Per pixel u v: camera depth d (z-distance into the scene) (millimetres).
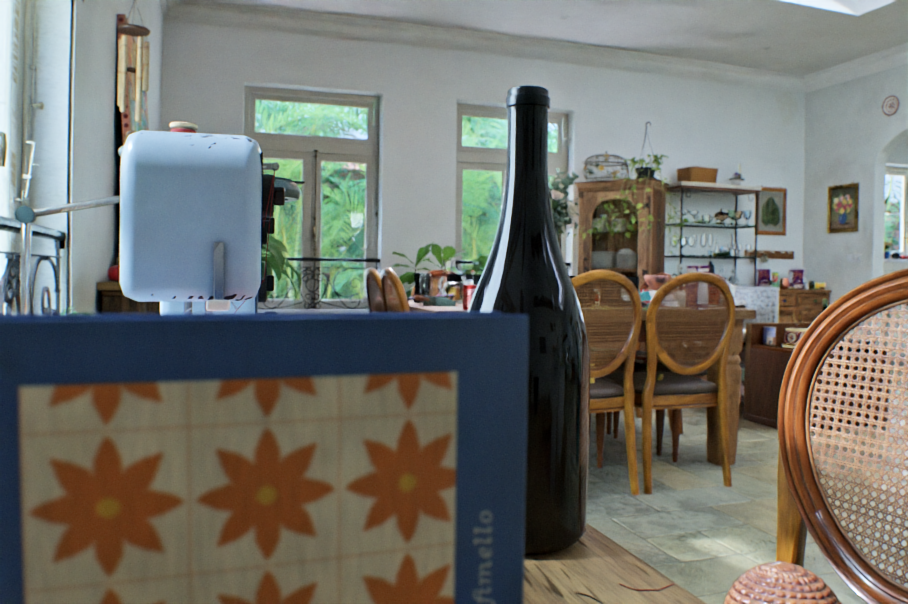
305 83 6286
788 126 7901
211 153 582
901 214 8677
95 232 2803
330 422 202
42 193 2320
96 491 181
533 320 450
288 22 6180
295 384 199
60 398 177
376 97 6613
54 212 1058
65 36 2325
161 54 5771
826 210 7684
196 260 578
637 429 4459
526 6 5939
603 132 7192
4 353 173
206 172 578
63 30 2323
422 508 213
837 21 6063
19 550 175
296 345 198
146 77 2502
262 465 196
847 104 7403
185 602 190
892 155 8395
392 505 210
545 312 453
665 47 6935
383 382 208
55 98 2322
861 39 6500
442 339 214
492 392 220
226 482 193
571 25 6378
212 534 192
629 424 3134
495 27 6469
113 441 182
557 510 453
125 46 2436
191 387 189
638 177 6544
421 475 213
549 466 450
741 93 7695
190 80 5993
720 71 7531
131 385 183
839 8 5828
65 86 2331
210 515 191
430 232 6673
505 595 224
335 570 204
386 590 210
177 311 845
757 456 3795
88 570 181
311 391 200
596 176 7182
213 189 580
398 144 6557
